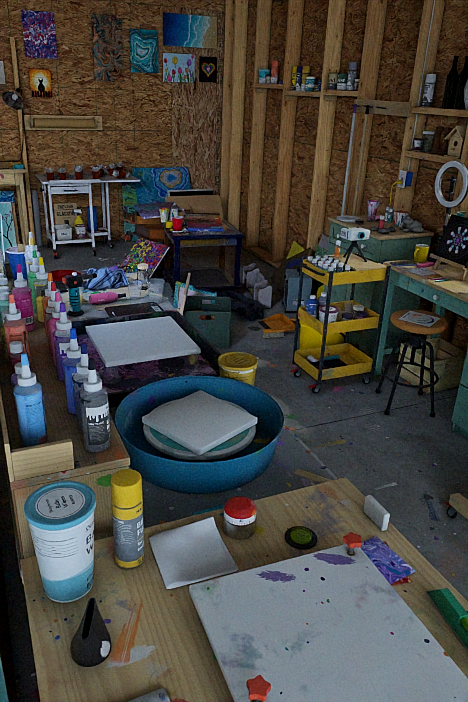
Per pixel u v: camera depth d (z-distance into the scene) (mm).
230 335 4397
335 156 5078
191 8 6227
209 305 4398
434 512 2627
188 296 4369
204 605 908
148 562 1045
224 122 6822
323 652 840
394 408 3475
